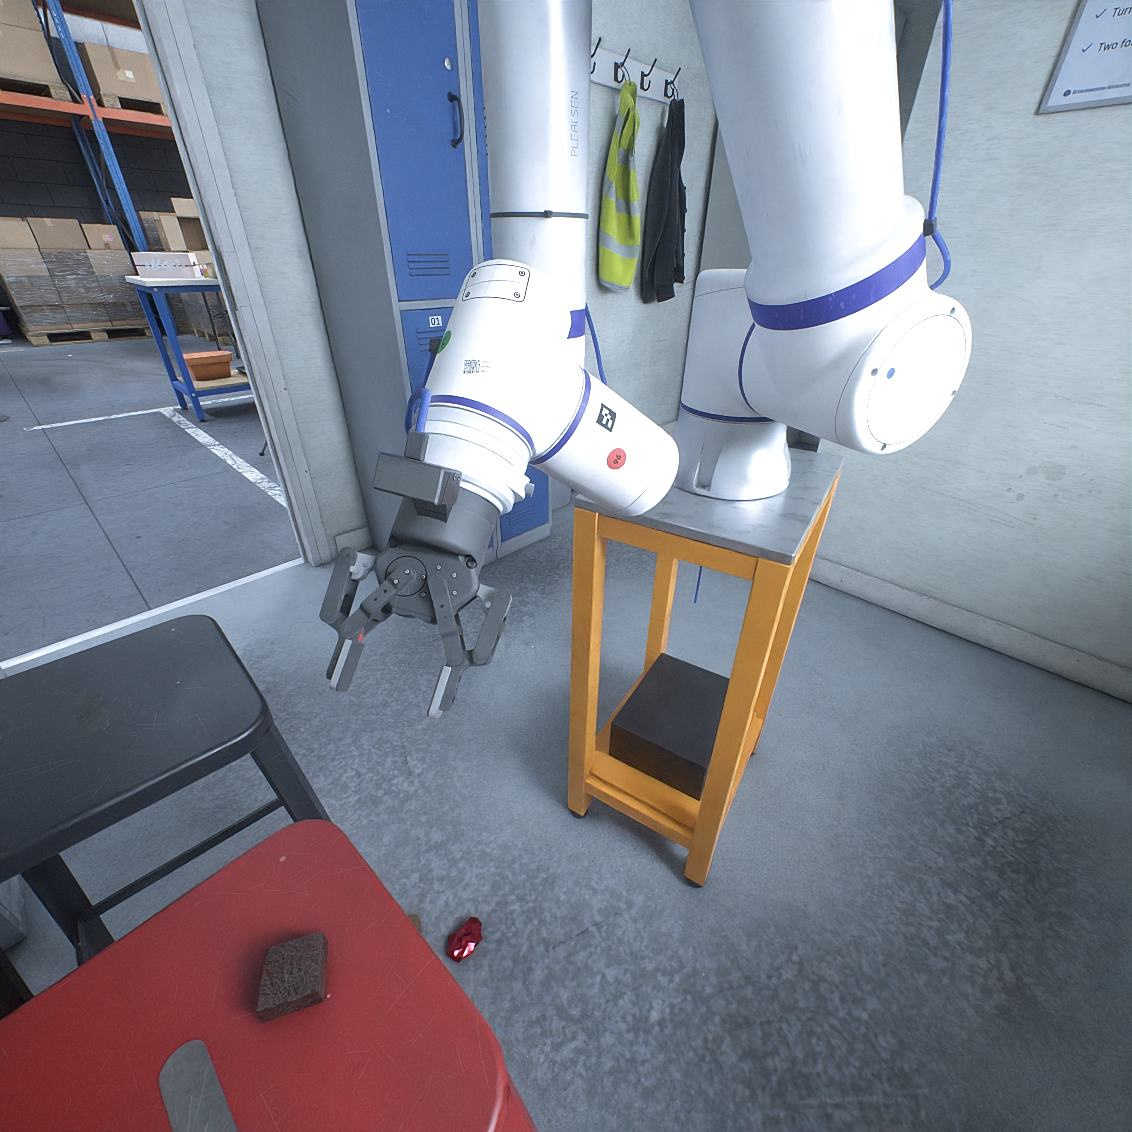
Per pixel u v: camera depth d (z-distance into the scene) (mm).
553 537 2259
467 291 426
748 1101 780
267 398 1694
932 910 1005
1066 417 1356
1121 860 1095
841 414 535
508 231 506
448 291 1517
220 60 1348
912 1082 801
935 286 562
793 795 1209
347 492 2020
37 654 1586
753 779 1243
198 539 2206
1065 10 1135
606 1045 830
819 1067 813
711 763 852
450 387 397
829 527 1885
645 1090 788
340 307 1622
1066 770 1280
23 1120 300
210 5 1302
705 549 687
